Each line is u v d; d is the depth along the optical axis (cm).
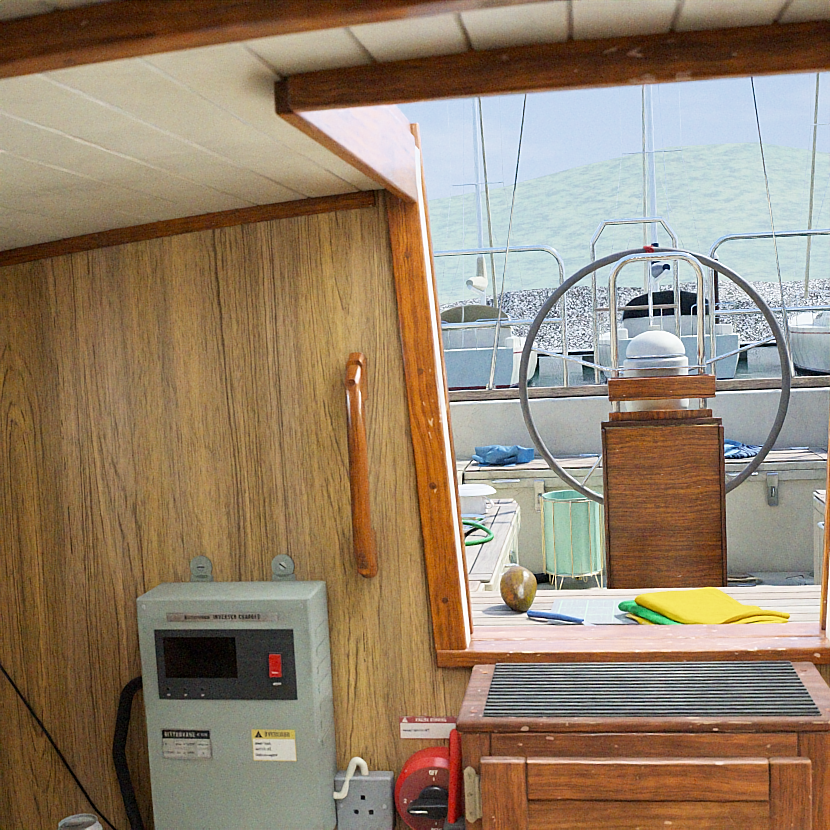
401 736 157.5
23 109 85.2
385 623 156.5
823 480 398.6
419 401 151.7
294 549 157.6
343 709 158.6
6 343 161.5
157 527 160.4
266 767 150.5
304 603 147.5
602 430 327.2
